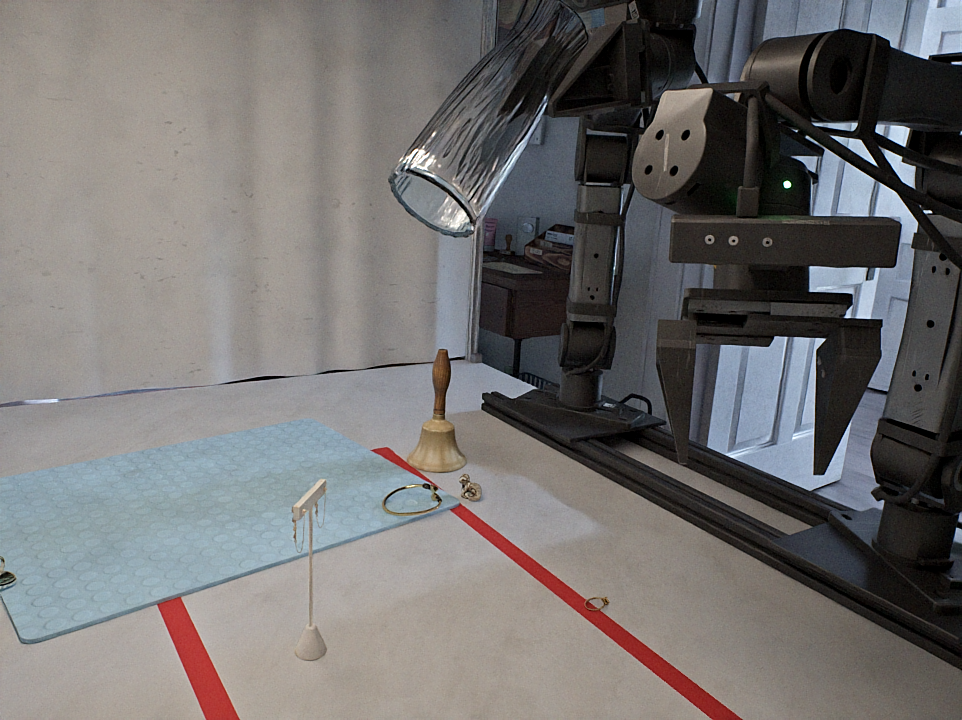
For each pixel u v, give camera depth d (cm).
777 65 51.2
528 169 281.5
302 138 132.7
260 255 135.5
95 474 94.5
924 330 68.9
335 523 85.2
